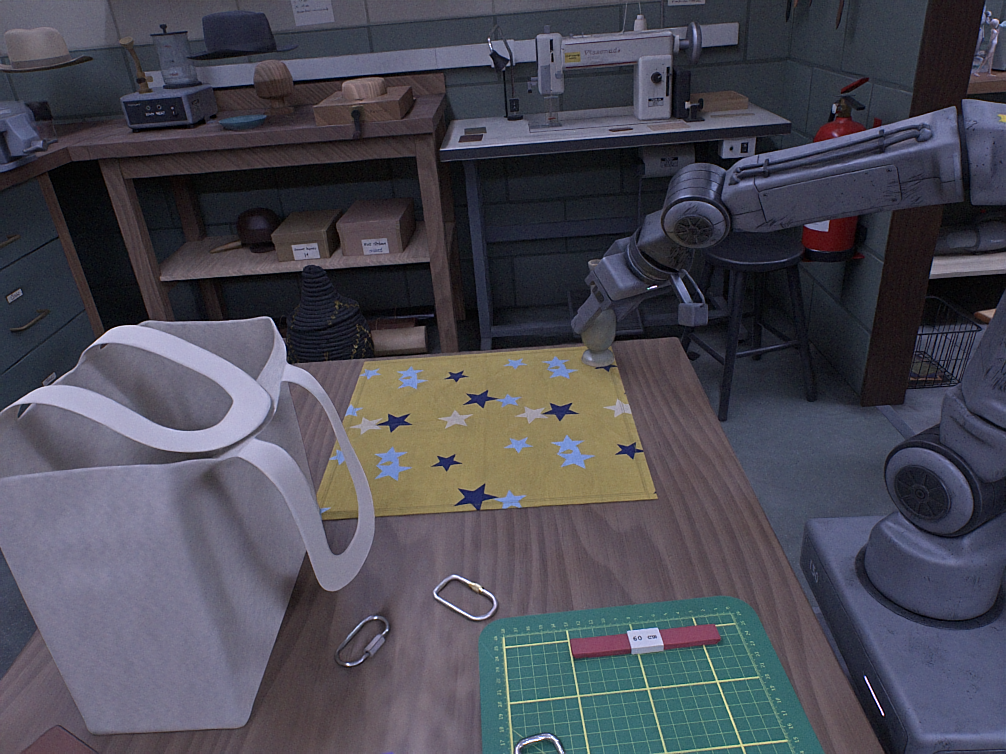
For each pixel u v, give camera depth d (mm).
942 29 1744
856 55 2136
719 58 2672
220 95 2708
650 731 494
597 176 2869
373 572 656
